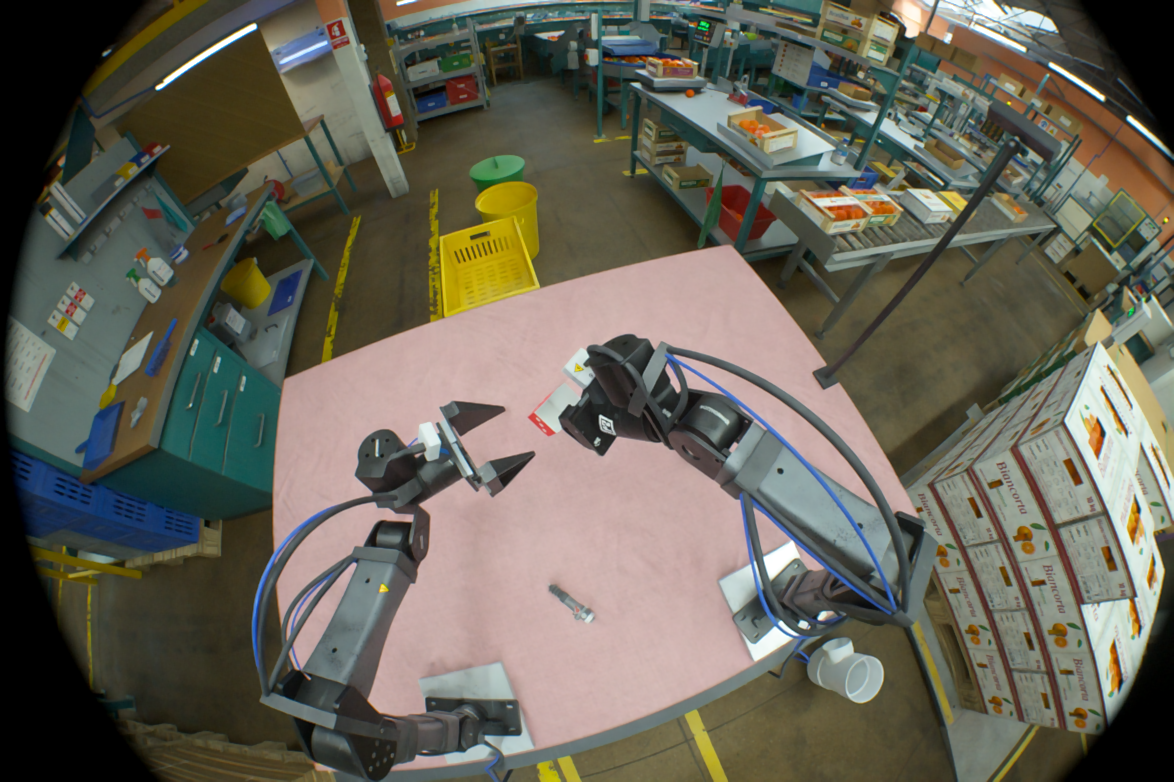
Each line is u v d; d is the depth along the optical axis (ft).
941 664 2.861
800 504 0.876
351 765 0.515
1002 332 6.412
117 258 2.214
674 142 7.122
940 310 6.612
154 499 2.438
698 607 1.932
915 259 7.622
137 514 2.388
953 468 3.135
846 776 2.358
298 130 5.628
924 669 2.924
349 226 7.933
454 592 1.940
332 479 2.271
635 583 2.018
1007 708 1.712
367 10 6.108
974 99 4.582
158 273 2.912
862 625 3.488
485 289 4.759
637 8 10.414
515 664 1.729
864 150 4.264
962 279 7.418
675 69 5.786
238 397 3.419
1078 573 1.334
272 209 4.345
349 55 4.855
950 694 2.581
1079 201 9.694
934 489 3.187
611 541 2.156
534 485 2.338
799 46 4.314
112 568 2.265
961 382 5.524
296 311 5.329
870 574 0.748
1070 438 1.533
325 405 2.602
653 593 1.984
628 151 9.666
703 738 2.904
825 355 5.764
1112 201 7.325
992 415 3.978
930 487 3.252
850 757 2.507
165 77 3.255
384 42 7.275
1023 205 6.812
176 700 1.938
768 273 6.815
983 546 2.497
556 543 2.142
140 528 2.188
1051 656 1.393
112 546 2.130
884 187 8.205
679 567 2.068
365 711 0.640
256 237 8.269
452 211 7.944
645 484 2.354
